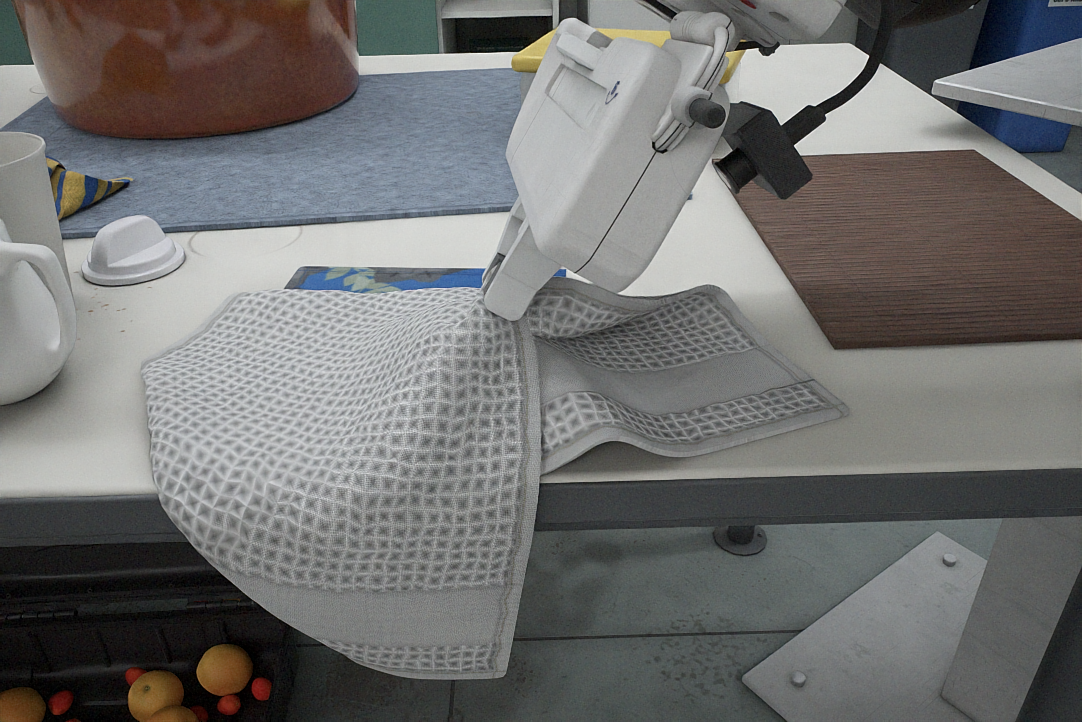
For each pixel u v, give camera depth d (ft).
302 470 1.160
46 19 2.297
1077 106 2.122
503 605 1.235
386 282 1.676
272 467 1.168
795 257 1.708
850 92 1.164
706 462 1.188
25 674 3.813
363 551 1.141
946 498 1.191
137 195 2.083
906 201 1.945
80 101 2.412
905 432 1.236
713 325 1.481
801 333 1.481
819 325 1.497
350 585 1.165
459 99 2.754
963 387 1.331
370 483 1.121
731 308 1.479
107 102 2.377
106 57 2.296
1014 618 3.193
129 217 1.744
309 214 1.952
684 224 1.895
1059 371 1.363
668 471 1.176
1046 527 2.967
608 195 0.884
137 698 3.489
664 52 0.892
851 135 2.403
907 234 1.790
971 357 1.404
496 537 1.172
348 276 1.702
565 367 1.228
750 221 1.893
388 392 1.196
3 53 8.242
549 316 1.272
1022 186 2.008
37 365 1.301
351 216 1.943
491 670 1.314
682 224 1.895
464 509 1.147
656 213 0.896
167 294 1.659
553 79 1.372
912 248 1.732
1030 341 1.443
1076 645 1.616
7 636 3.714
